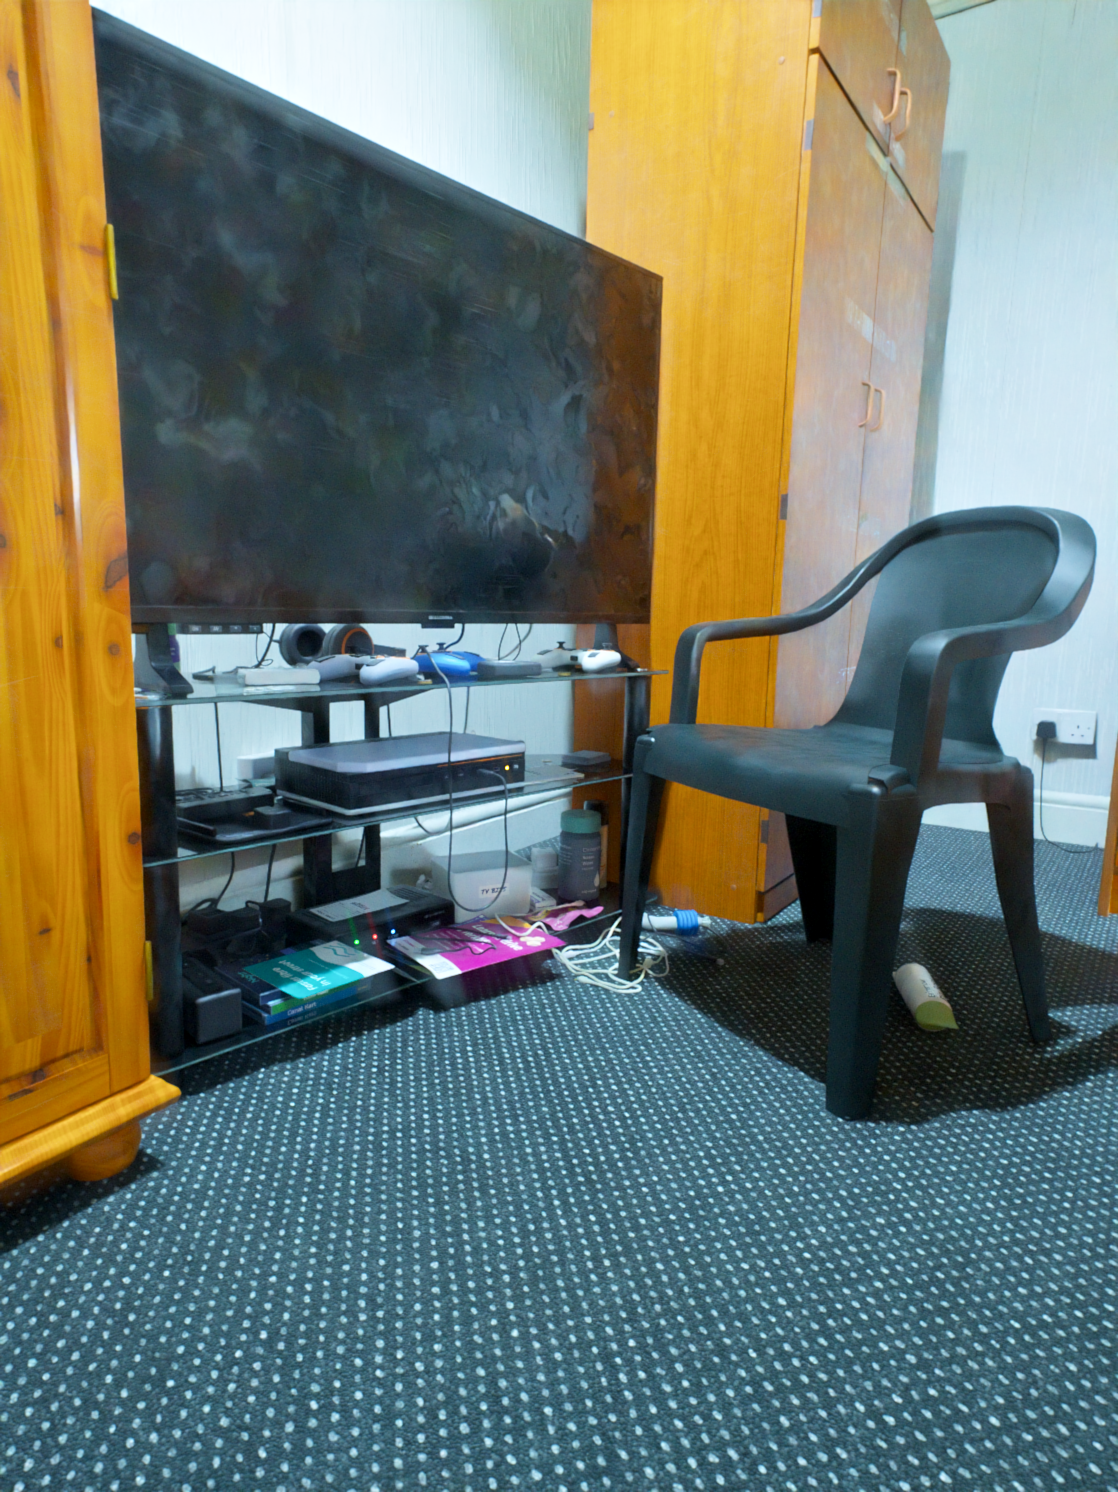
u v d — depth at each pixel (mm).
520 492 1557
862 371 2023
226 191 1142
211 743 1611
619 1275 888
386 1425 728
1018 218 2522
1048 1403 767
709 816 1889
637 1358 794
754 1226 962
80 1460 700
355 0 1722
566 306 1586
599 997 1504
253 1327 820
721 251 1746
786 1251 927
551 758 1910
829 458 1905
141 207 1074
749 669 1807
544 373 1566
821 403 1830
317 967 1363
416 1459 700
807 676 1933
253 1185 1012
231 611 1204
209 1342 804
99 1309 840
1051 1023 1457
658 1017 1436
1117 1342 832
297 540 1263
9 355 841
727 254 1740
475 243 1428
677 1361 792
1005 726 2672
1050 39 2448
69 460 894
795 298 1685
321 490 1281
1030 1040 1397
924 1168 1070
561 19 2234
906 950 1748
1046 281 2503
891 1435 731
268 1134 1106
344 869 1703
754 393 1741
